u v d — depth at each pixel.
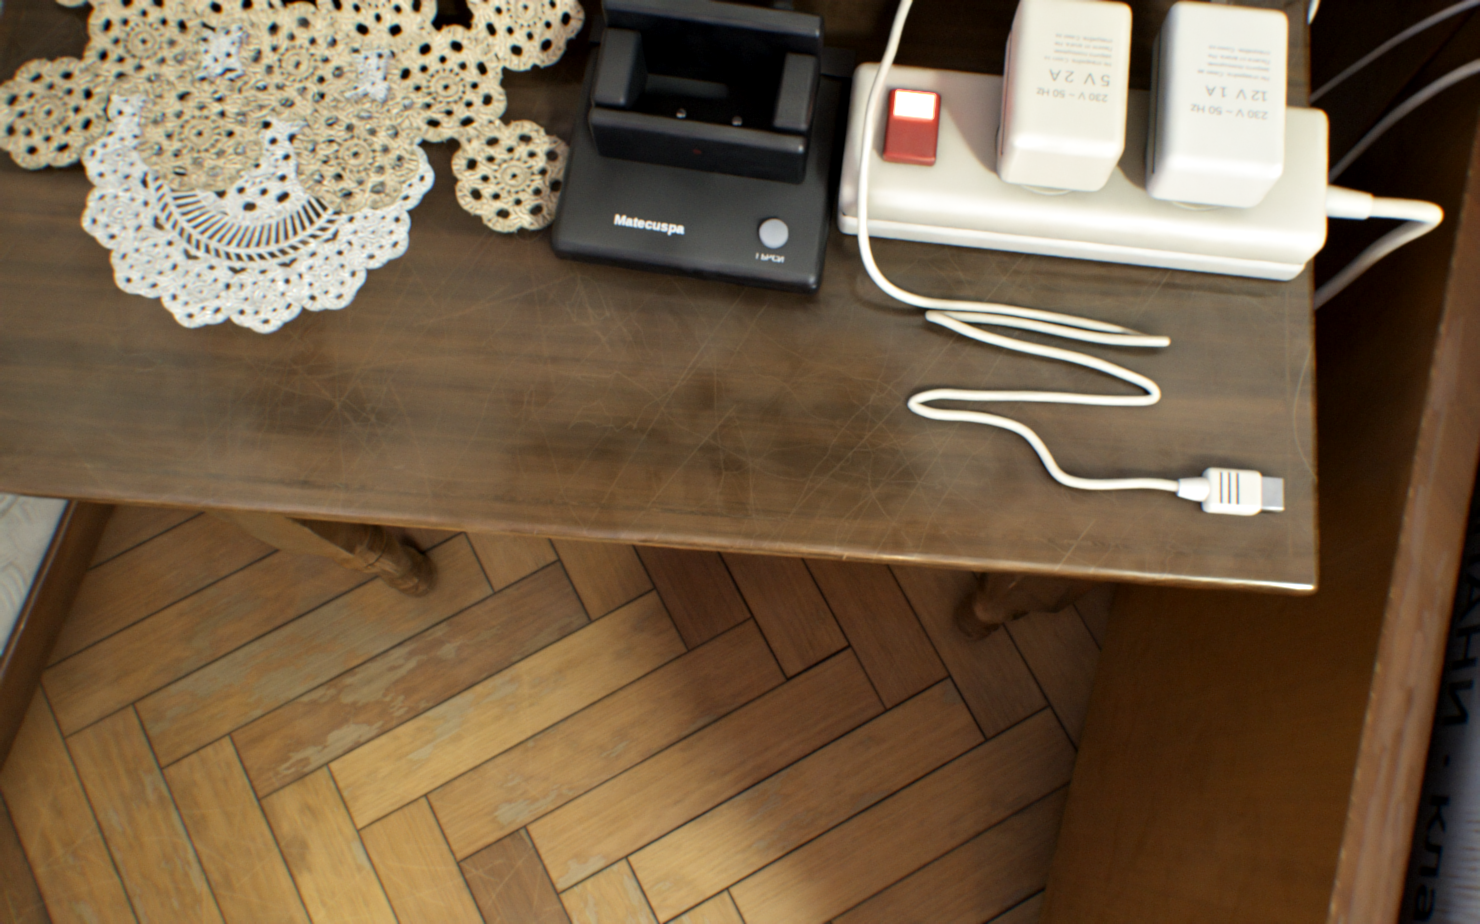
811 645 1.038
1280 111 0.464
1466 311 0.537
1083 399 0.508
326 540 0.769
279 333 0.518
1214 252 0.503
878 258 0.525
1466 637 0.541
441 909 0.990
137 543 1.056
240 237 0.527
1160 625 0.844
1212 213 0.492
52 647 1.030
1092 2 0.470
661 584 1.049
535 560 1.053
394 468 0.505
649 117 0.489
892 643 1.038
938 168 0.496
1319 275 0.718
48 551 0.998
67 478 0.504
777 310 0.520
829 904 0.992
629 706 1.026
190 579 1.049
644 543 0.503
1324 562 0.588
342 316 0.519
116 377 0.513
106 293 0.521
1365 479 0.567
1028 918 0.990
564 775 1.014
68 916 0.989
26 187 0.532
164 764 1.015
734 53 0.500
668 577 1.050
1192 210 0.493
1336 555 0.576
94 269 0.524
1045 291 0.522
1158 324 0.519
